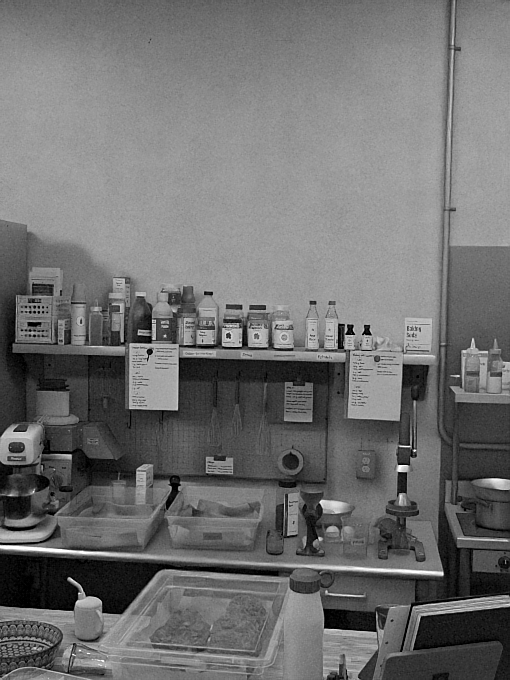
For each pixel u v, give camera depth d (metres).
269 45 4.070
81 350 3.914
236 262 4.137
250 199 4.115
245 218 4.122
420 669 1.735
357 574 3.299
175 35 4.125
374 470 4.054
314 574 1.962
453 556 3.960
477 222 3.985
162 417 4.189
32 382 4.296
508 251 3.971
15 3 4.219
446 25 3.962
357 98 4.029
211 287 4.158
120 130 4.180
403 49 3.992
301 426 4.108
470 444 4.005
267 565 3.339
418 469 4.071
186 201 4.155
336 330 3.809
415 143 4.004
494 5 3.931
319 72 4.046
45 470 3.804
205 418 4.166
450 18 3.931
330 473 4.126
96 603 2.317
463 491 3.988
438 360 4.036
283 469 4.027
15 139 4.250
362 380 3.756
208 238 4.149
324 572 1.985
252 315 3.973
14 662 2.047
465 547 3.417
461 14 3.952
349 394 3.766
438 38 3.970
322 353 3.774
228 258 4.141
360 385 3.758
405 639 1.758
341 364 4.091
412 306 4.040
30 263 4.269
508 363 3.831
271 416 4.150
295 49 4.055
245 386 4.134
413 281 4.034
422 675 1.743
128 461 4.225
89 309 4.241
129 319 3.954
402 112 4.006
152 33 4.139
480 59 3.950
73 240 4.236
